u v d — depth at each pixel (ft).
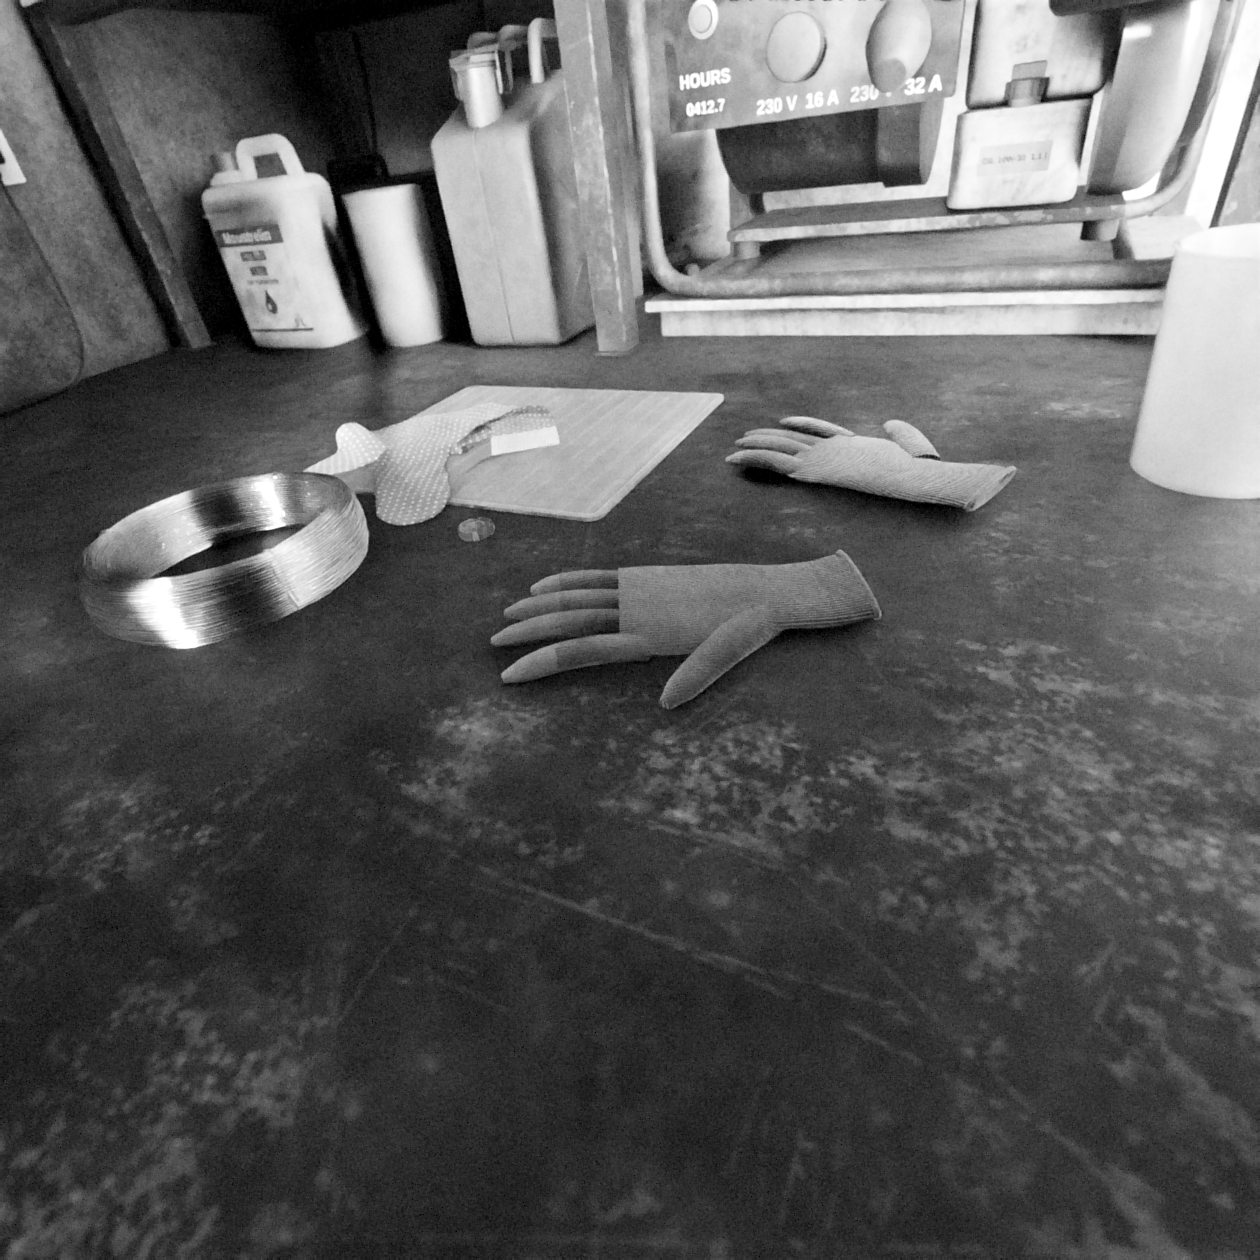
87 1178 0.713
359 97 5.108
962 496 1.555
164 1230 0.670
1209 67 2.242
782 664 1.236
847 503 1.689
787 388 2.409
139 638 1.493
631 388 2.609
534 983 0.823
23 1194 0.708
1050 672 1.143
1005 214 2.625
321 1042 0.797
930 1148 0.653
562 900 0.908
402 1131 0.715
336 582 1.612
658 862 0.937
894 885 0.871
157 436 2.818
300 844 1.033
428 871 0.968
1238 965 0.750
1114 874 0.849
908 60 2.220
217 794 1.137
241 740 1.239
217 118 4.290
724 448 2.049
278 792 1.125
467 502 1.925
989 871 0.872
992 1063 0.703
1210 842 0.869
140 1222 0.678
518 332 3.254
